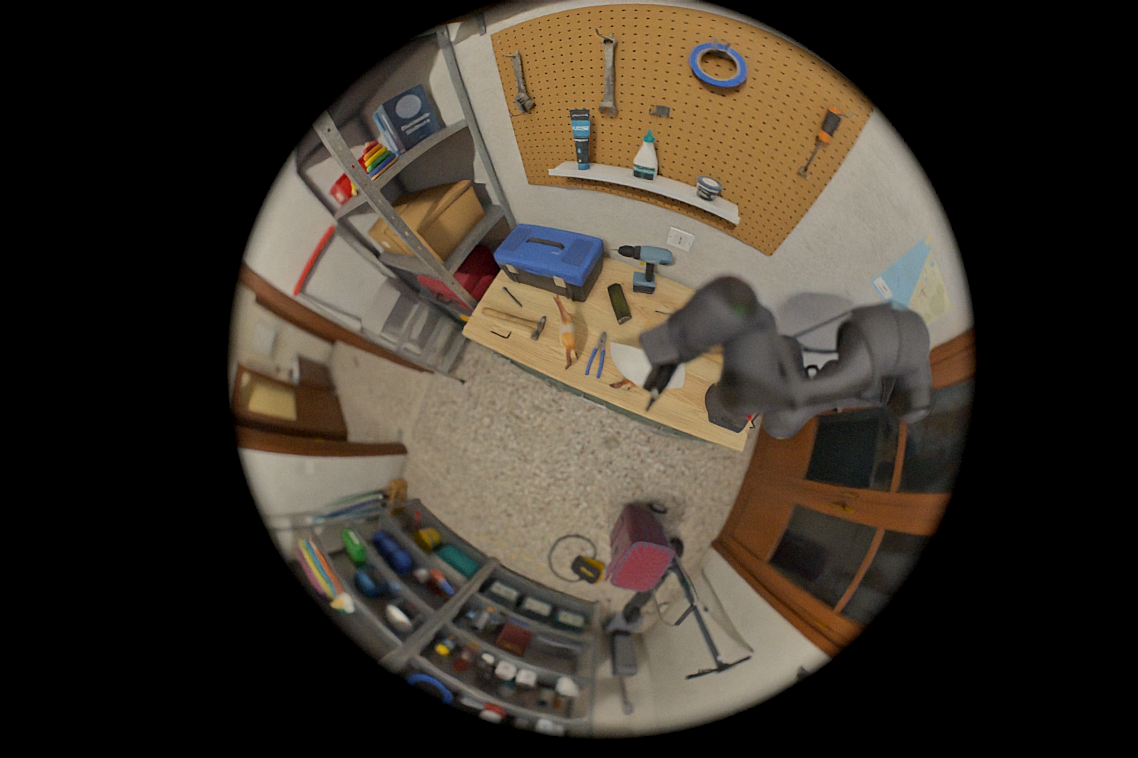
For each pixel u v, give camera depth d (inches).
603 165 17.73
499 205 28.87
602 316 31.70
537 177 21.80
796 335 10.38
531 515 53.12
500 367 65.81
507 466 57.38
